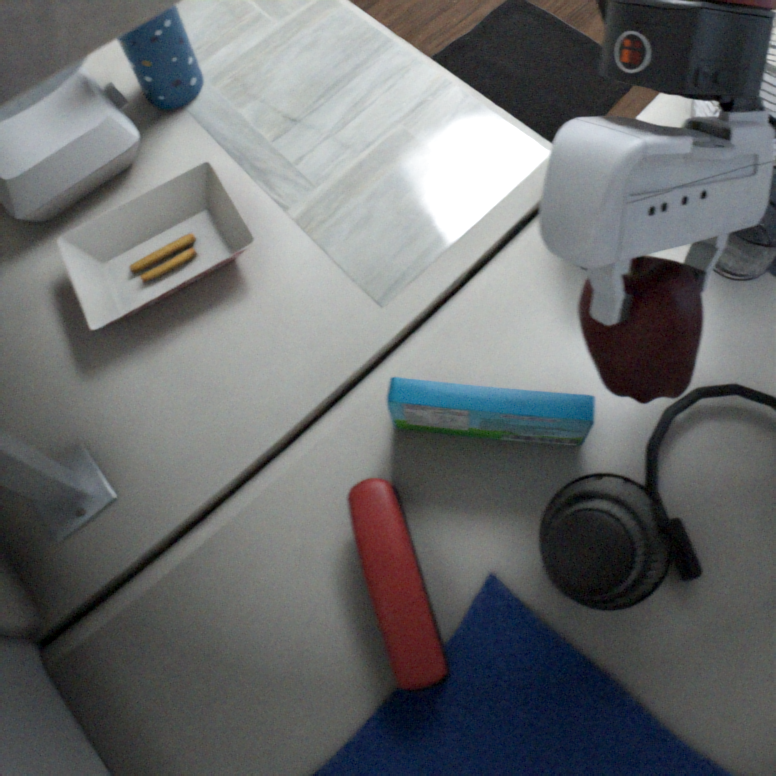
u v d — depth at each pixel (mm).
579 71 2070
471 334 604
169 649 431
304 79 821
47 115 688
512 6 2270
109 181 727
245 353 596
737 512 488
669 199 399
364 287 638
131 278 648
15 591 433
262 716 402
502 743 386
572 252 366
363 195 708
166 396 569
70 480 492
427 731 392
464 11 2274
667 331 405
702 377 566
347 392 597
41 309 624
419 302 627
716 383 562
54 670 414
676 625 435
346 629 444
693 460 519
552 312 615
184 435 546
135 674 417
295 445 545
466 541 487
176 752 382
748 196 459
